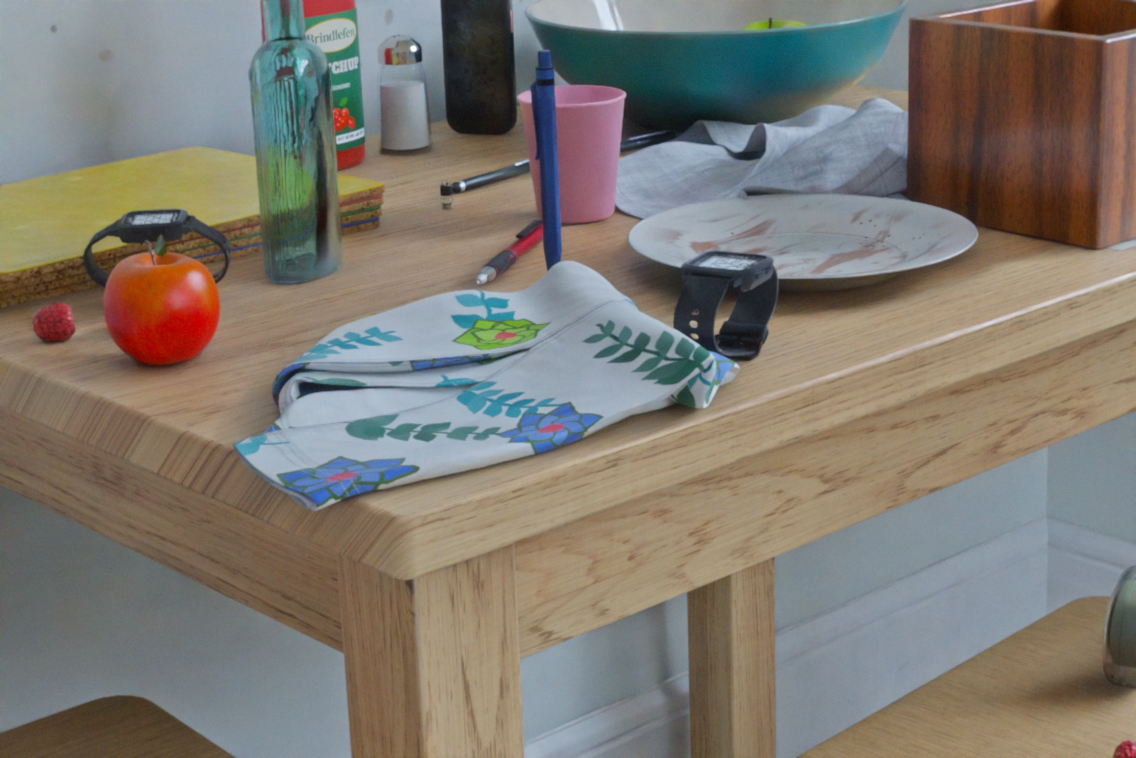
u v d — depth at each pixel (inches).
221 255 53.86
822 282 48.47
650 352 41.56
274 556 43.10
